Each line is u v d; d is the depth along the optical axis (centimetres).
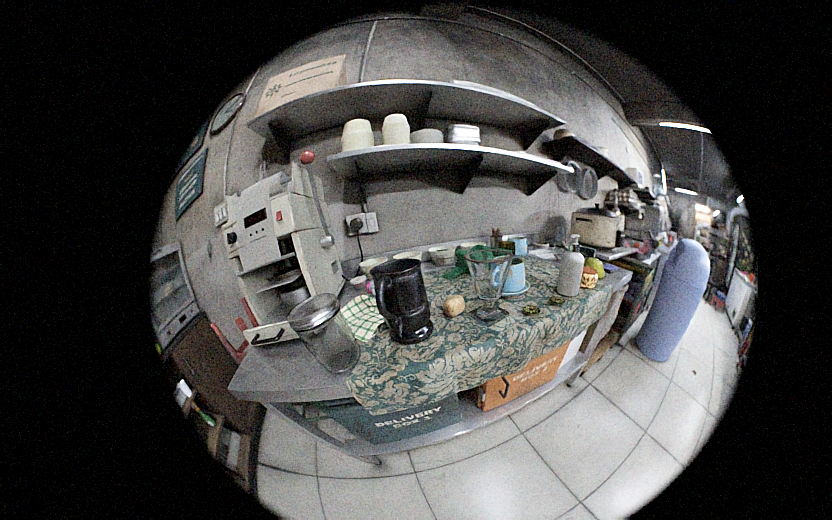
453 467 52.5
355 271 71.1
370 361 26.2
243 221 19.8
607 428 50.4
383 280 21.9
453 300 35.5
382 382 23.0
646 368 73.6
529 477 40.6
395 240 74.0
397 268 32.0
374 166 49.1
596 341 67.9
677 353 65.6
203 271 30.2
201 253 26.8
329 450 51.7
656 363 71.9
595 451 40.8
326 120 34.9
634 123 85.8
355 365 25.2
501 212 86.8
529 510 21.5
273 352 25.5
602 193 113.4
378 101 34.5
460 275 60.6
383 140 41.4
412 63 33.2
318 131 39.8
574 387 86.0
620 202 103.5
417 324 28.7
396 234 73.2
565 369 73.7
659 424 29.6
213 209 25.1
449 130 44.5
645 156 138.8
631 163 121.8
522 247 72.4
